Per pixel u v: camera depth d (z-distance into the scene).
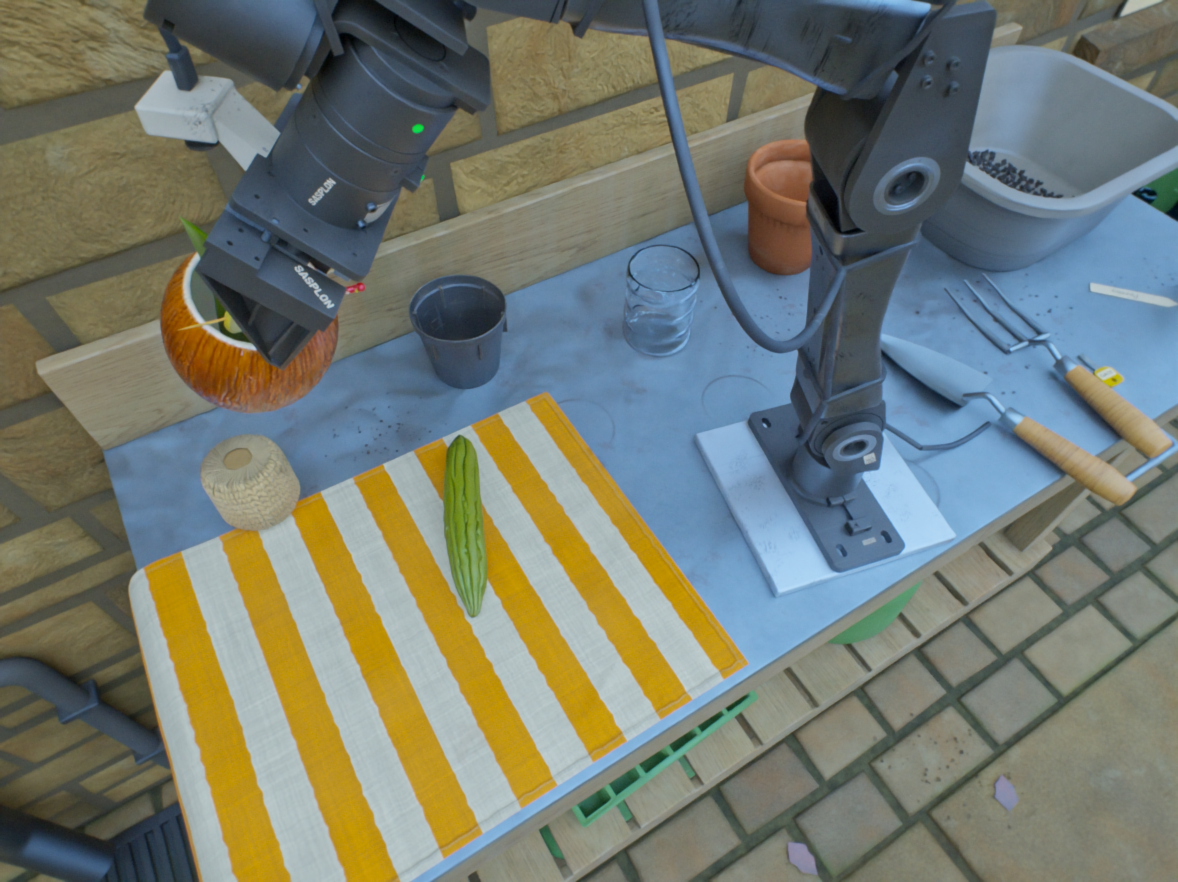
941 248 0.987
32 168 0.591
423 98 0.350
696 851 1.338
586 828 1.120
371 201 0.399
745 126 0.938
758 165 0.915
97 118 0.593
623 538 0.728
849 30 0.358
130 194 0.642
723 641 0.669
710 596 0.697
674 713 0.635
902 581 0.738
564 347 0.877
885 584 0.707
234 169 0.675
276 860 0.564
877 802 1.390
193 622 0.670
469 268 0.863
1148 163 0.884
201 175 0.662
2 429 0.736
